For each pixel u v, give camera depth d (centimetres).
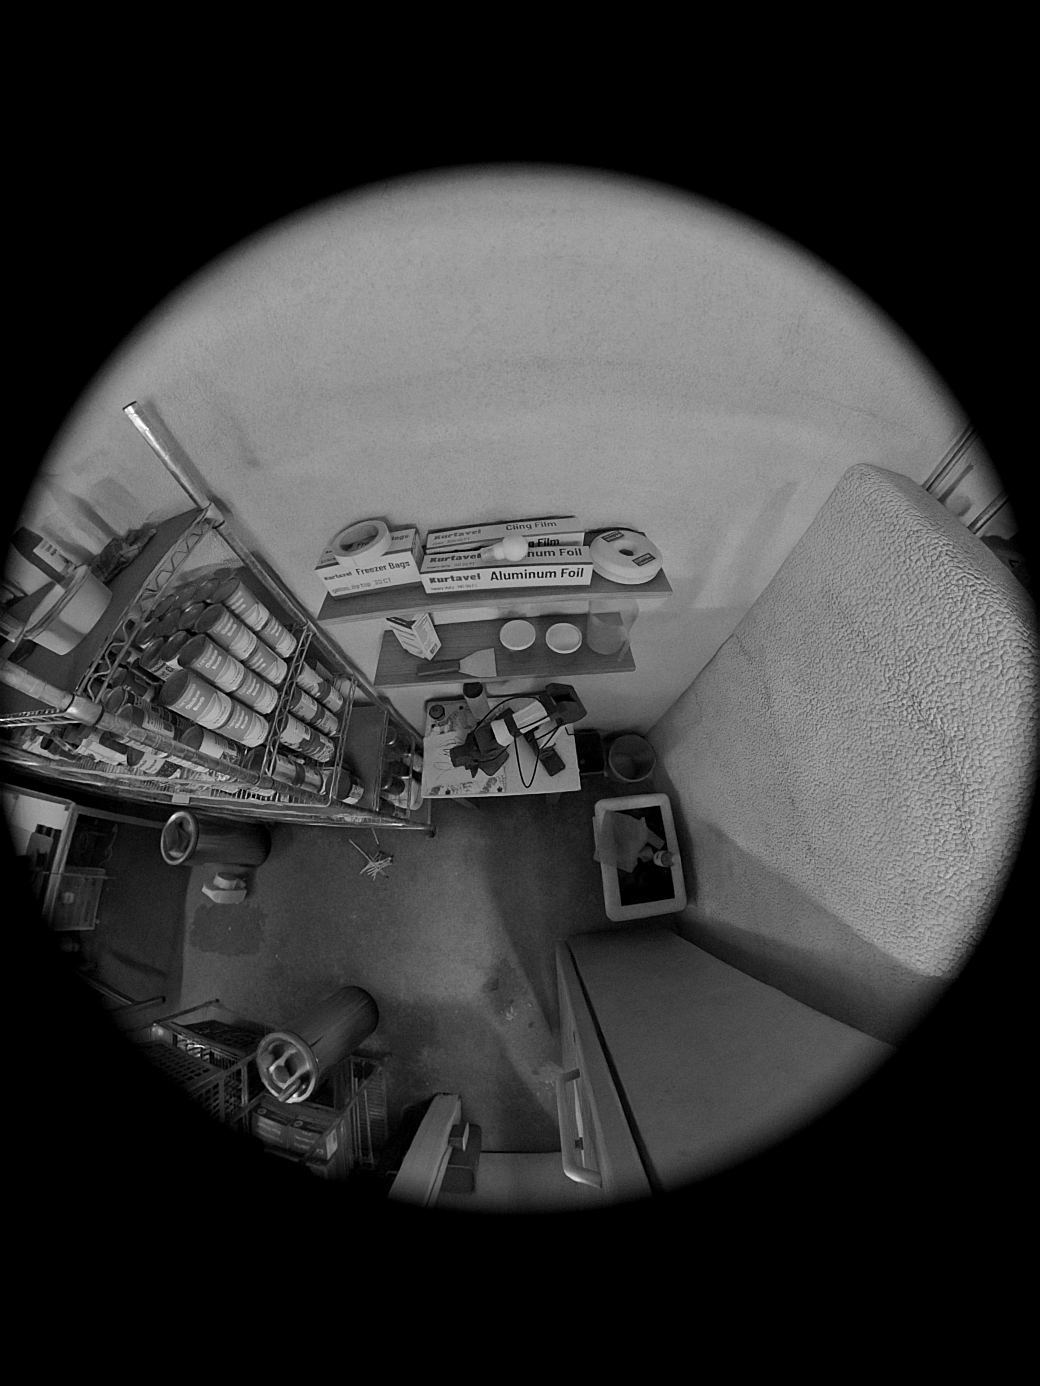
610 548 57.1
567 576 54.0
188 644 45.8
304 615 82.1
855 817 51.2
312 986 129.5
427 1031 120.2
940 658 33.5
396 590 59.1
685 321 29.4
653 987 74.6
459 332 31.9
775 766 80.2
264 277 20.7
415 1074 107.9
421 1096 101.7
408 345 32.6
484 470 52.0
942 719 33.5
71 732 41.2
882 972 36.3
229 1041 97.3
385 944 143.3
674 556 71.0
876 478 40.5
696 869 125.6
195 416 33.2
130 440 31.9
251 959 134.2
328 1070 78.1
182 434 34.9
